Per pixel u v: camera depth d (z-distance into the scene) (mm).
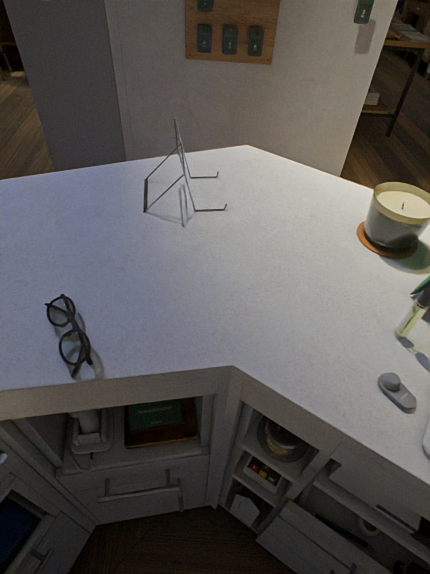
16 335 496
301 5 1569
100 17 1604
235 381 512
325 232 700
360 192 809
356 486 532
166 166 833
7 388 443
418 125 3529
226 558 1092
